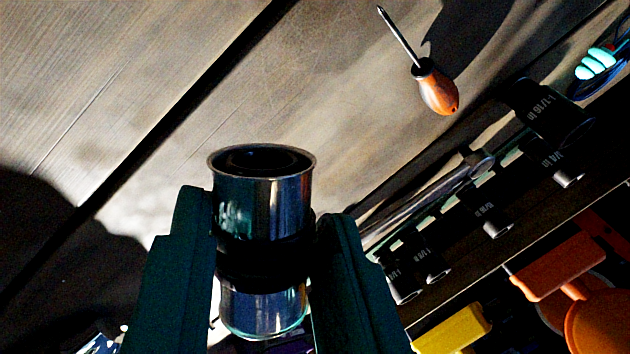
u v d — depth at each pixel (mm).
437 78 245
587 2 299
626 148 551
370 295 98
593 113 604
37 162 172
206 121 203
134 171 206
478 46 273
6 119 150
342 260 107
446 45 253
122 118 176
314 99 231
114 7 138
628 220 627
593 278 800
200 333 72
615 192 630
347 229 119
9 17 124
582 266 609
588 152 578
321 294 117
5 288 228
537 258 646
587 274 809
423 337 716
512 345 4344
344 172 321
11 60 135
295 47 193
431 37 239
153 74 166
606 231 906
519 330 4456
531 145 453
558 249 631
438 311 717
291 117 234
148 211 236
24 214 191
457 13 233
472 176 393
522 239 590
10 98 145
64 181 187
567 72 388
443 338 697
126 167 207
